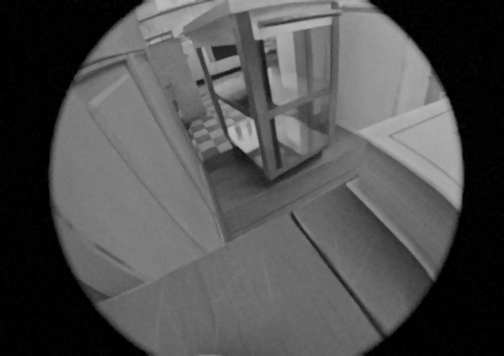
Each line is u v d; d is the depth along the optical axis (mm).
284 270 74
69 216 88
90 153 132
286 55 1685
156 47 1647
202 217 506
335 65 796
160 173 315
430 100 1105
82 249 96
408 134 67
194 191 556
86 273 108
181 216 329
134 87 352
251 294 69
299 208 94
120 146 210
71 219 89
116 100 238
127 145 225
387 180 72
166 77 1854
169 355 56
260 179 1220
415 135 66
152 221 196
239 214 1043
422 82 944
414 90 949
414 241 67
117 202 145
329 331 55
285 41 1592
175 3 2708
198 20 703
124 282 129
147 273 143
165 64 1778
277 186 1142
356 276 66
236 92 1028
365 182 87
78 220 95
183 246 254
